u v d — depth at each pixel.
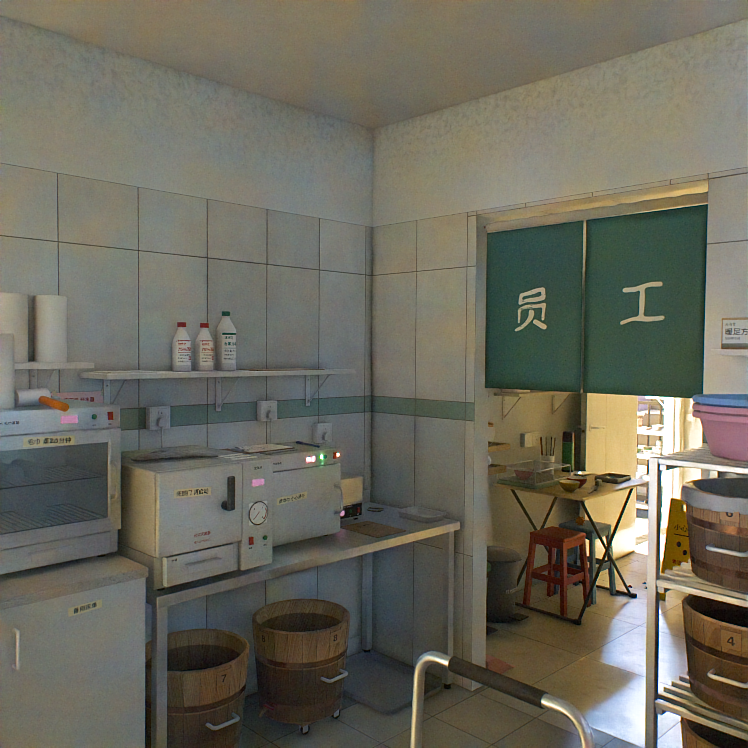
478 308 3.273
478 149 3.237
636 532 6.242
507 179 3.133
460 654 3.353
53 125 2.606
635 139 2.733
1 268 2.495
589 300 2.928
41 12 2.451
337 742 2.876
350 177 3.594
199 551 2.390
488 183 3.202
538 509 4.839
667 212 2.703
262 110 3.222
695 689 2.241
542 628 4.066
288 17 2.461
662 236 2.718
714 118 2.535
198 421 3.039
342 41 2.647
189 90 2.972
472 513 3.290
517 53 2.743
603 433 5.157
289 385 3.364
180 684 2.502
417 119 3.485
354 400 3.650
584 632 4.016
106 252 2.747
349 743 2.869
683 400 6.368
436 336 3.419
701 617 2.177
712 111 2.540
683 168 2.611
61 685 2.094
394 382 3.614
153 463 2.460
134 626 2.242
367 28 2.539
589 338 2.931
